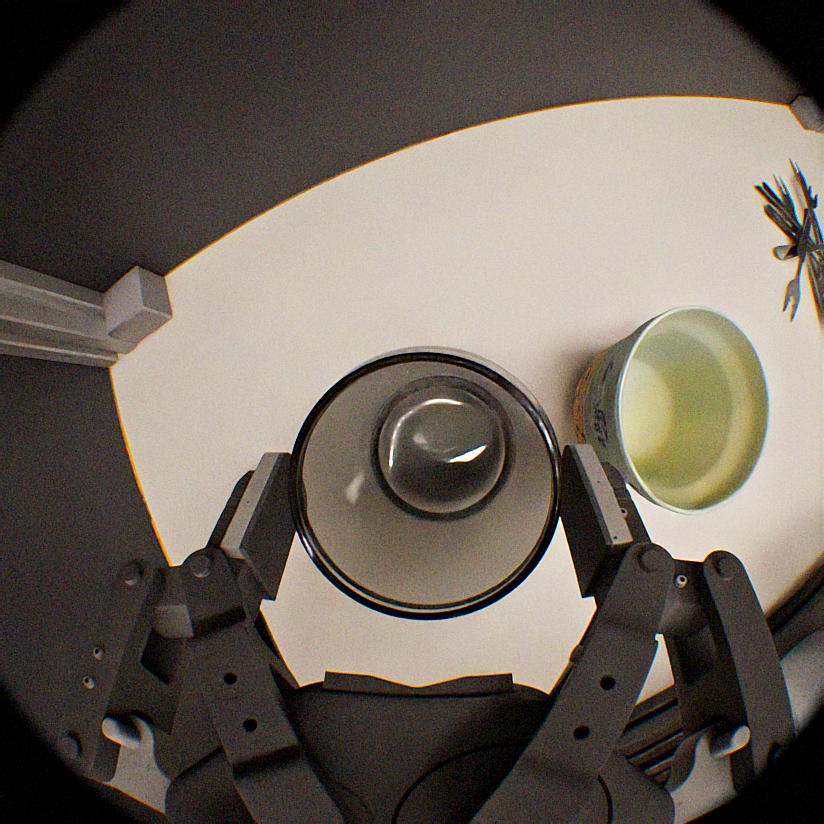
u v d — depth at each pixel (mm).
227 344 241
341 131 193
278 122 165
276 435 236
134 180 147
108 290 215
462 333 226
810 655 127
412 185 231
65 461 182
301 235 237
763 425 117
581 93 207
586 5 115
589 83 195
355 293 233
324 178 233
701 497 129
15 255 124
